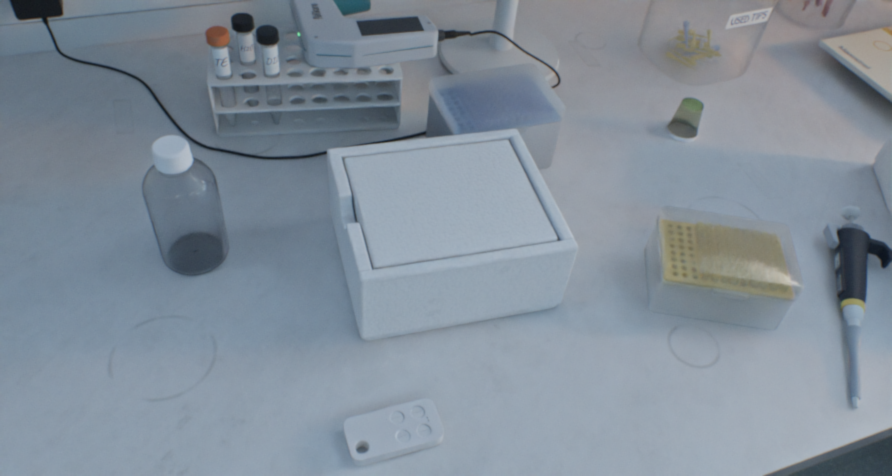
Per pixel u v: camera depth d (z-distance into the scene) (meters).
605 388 0.649
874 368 0.692
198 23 0.946
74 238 0.707
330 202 0.736
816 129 0.942
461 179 0.686
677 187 0.841
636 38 1.051
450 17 1.042
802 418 0.647
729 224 0.807
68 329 0.638
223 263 0.704
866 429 0.646
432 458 0.589
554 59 0.974
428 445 0.592
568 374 0.655
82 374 0.610
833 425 0.645
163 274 0.688
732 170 0.871
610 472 0.596
